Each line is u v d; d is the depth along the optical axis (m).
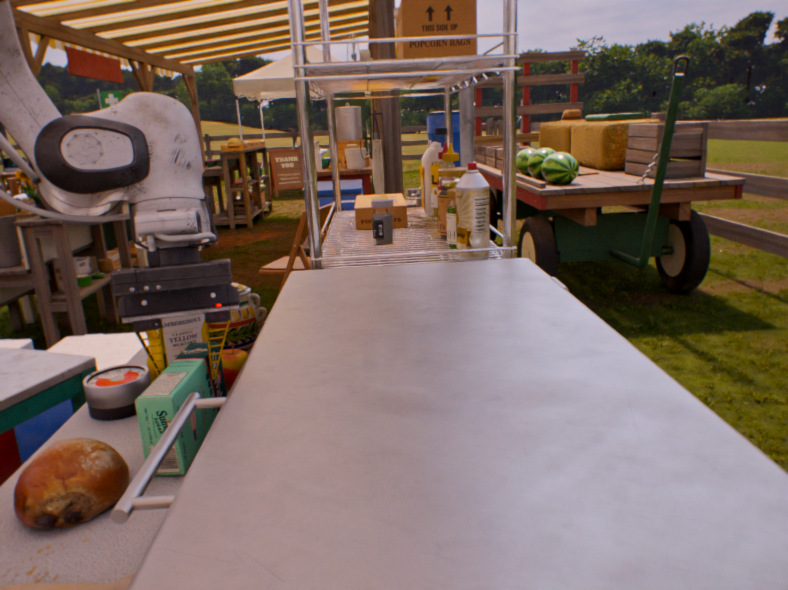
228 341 0.938
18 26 4.731
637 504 0.382
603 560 0.336
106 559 0.534
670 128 3.340
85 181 0.663
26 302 4.324
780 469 0.414
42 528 0.574
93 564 0.529
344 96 7.665
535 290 0.860
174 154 0.713
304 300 0.867
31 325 4.286
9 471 1.933
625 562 0.334
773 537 0.348
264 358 0.655
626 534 0.356
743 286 4.404
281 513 0.390
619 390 0.539
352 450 0.461
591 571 0.329
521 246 4.472
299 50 1.061
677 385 0.543
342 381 0.586
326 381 0.588
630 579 0.322
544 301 0.807
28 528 0.583
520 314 0.759
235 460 0.456
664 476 0.410
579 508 0.381
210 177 8.481
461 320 0.747
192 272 0.677
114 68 6.525
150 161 0.703
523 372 0.586
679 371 3.035
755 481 0.400
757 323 3.648
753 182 4.227
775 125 3.973
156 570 0.346
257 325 0.964
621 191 3.742
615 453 0.440
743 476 0.406
